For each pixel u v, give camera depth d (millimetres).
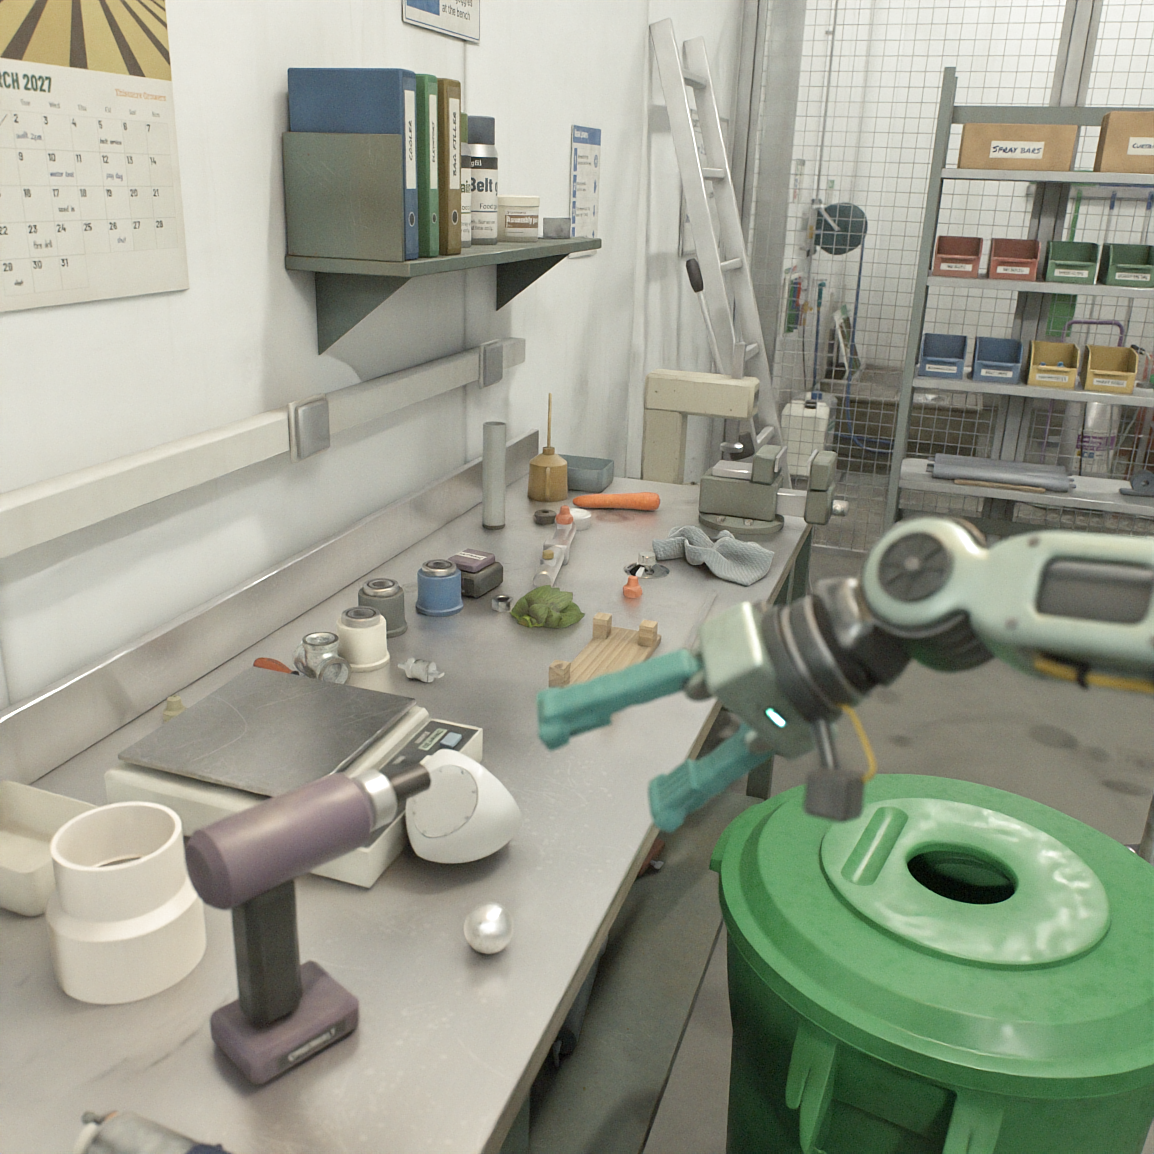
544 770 1243
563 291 2624
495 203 1866
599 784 1218
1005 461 3996
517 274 2215
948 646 541
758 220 5551
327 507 1741
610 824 1144
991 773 3066
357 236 1484
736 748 642
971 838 1411
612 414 3152
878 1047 1130
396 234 1464
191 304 1366
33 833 1090
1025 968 1187
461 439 2189
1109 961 1208
